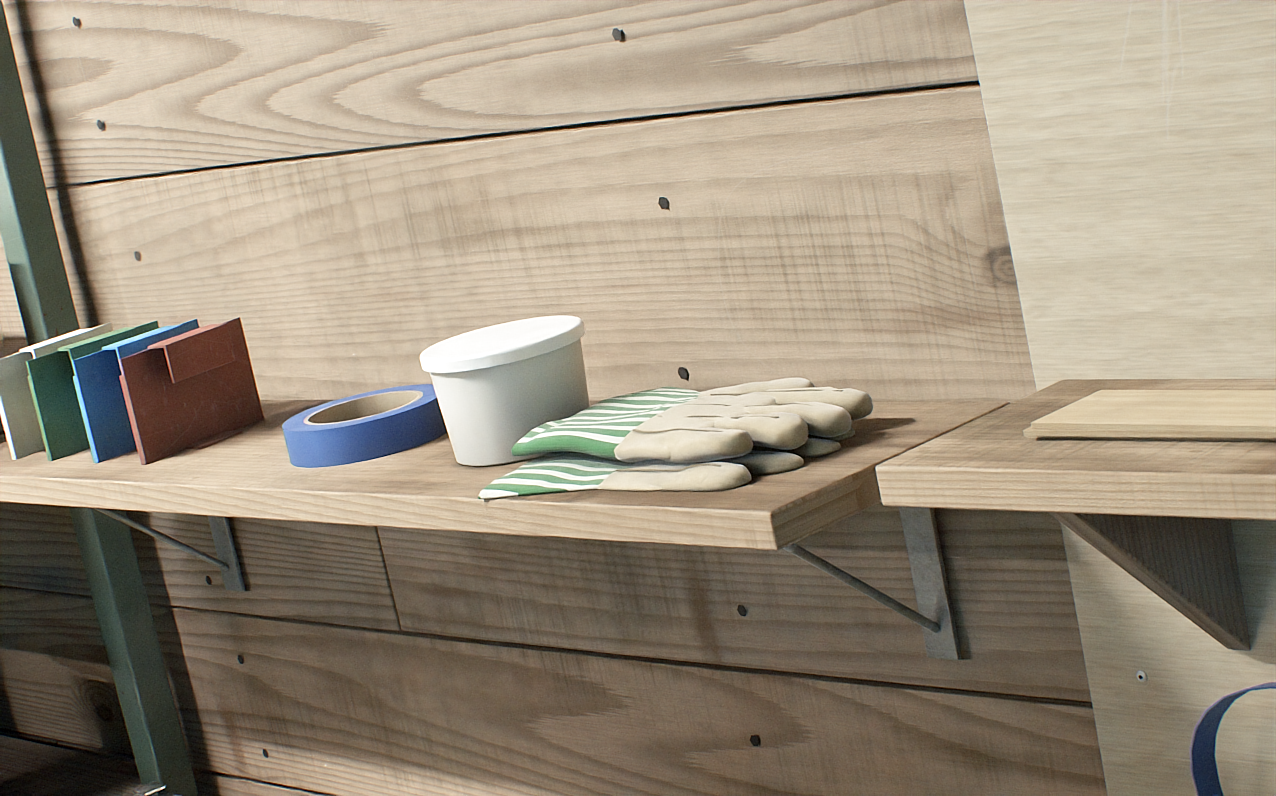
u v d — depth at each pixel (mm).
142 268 2155
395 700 2068
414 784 2083
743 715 1777
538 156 1766
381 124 1879
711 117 1640
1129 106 1374
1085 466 1263
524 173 1781
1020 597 1568
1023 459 1301
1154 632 1462
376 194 1903
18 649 2505
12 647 2513
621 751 1883
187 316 2126
